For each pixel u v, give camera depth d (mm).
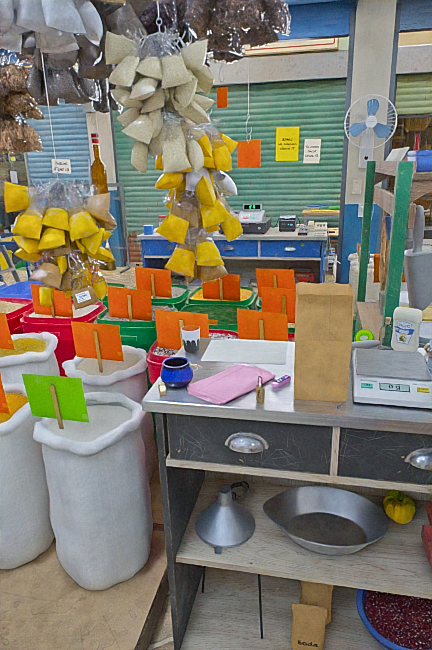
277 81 6057
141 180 6921
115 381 1834
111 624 1478
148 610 1521
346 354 1049
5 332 1848
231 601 1574
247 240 3972
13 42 2023
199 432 1155
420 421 1001
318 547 1294
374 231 4300
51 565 1704
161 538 1813
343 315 1020
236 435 1134
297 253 3923
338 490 1479
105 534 1496
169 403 1111
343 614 1518
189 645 1434
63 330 2249
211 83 1308
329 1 3838
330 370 1068
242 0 1294
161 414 1161
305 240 3876
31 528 1650
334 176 6371
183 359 1209
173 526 1296
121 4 1601
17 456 1567
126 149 6822
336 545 1353
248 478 1634
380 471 1090
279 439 1116
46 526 1714
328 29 3907
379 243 4357
